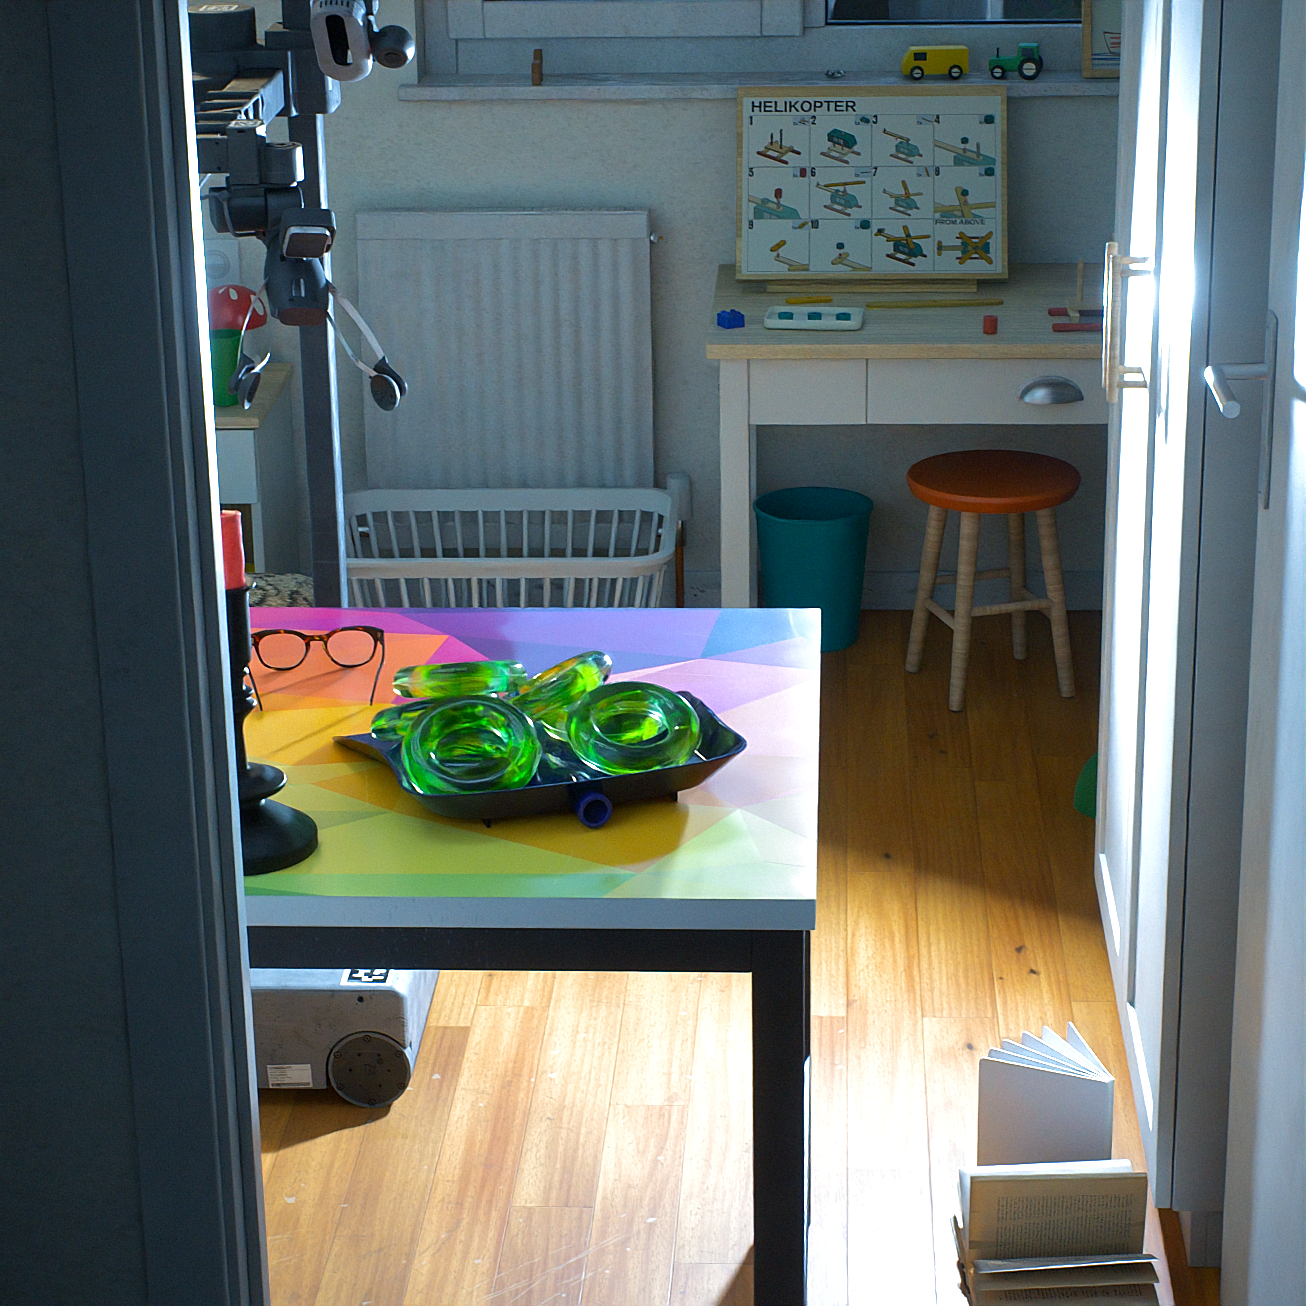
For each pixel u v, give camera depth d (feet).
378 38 11.894
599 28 17.684
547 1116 12.707
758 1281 9.327
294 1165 12.365
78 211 6.797
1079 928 14.292
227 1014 7.523
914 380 16.156
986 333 16.172
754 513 18.005
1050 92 17.297
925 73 17.452
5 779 7.286
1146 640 12.100
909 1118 12.643
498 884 9.007
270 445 17.513
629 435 17.954
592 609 11.230
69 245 6.823
